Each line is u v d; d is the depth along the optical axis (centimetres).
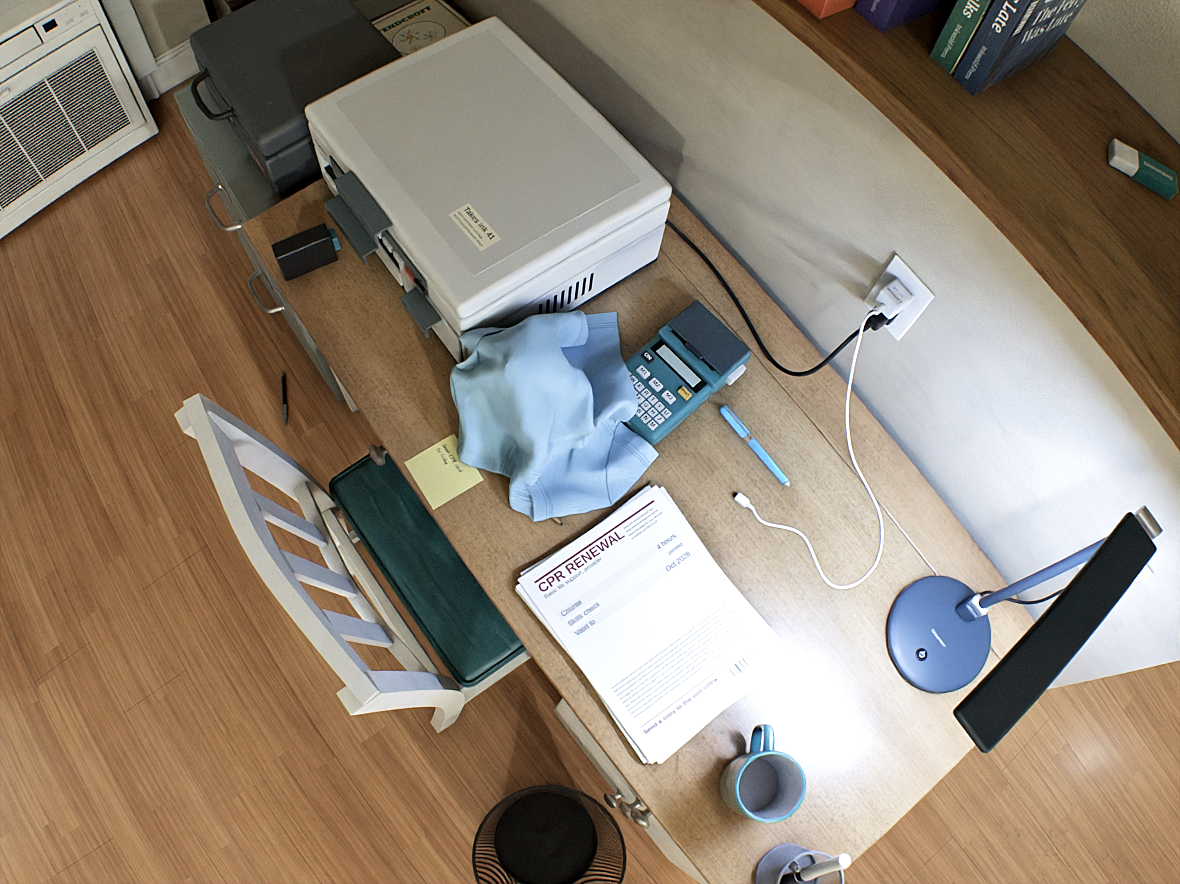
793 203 105.5
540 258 98.7
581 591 102.2
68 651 164.6
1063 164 50.5
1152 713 173.6
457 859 156.7
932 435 107.9
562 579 102.6
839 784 96.2
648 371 110.5
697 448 111.1
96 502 177.8
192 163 214.2
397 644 116.2
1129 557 67.1
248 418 187.9
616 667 99.1
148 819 153.2
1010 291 81.2
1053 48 54.3
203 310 197.4
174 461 182.9
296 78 120.6
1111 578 66.3
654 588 102.9
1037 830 162.8
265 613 172.2
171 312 196.8
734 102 102.7
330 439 187.4
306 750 162.4
